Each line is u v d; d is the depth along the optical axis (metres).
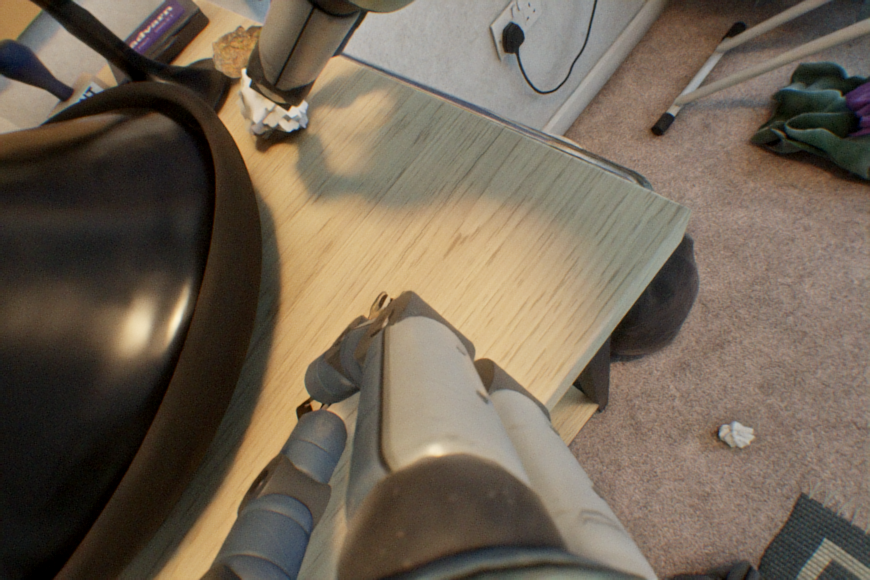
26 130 0.186
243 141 0.275
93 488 0.134
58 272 0.140
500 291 0.166
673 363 0.899
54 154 0.166
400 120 0.225
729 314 0.893
